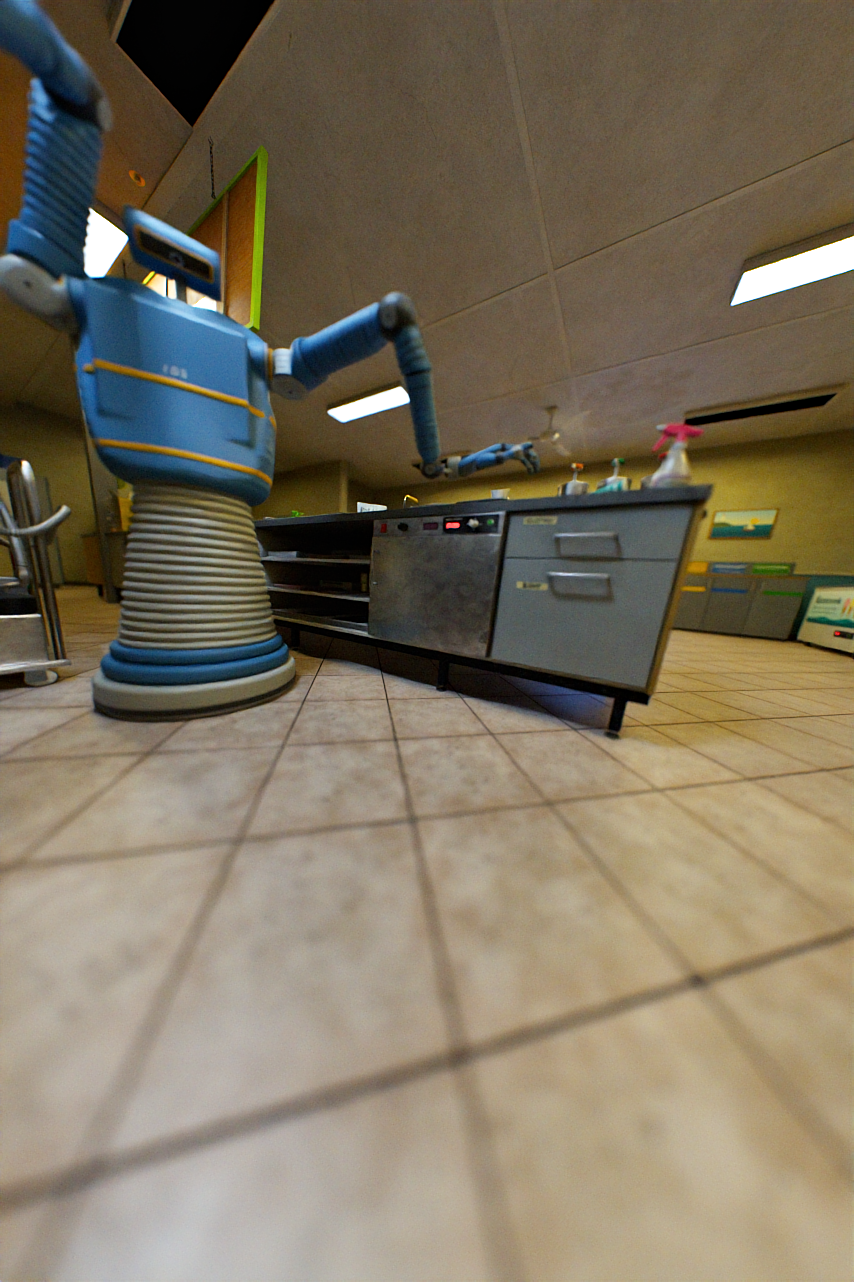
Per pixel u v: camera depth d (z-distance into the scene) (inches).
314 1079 10.89
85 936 14.57
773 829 24.57
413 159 62.23
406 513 46.79
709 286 83.37
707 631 168.77
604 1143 10.01
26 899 15.97
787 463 156.29
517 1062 11.60
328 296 94.06
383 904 16.91
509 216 70.69
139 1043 11.45
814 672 85.98
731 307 88.88
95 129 26.51
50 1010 12.12
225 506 37.59
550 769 30.74
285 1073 10.98
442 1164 9.46
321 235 77.29
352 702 43.88
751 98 51.91
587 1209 8.92
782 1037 12.75
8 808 21.60
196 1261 7.92
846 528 149.33
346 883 17.93
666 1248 8.46
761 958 15.59
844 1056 12.33
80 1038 11.46
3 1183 8.73
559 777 29.52
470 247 77.73
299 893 17.19
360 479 266.77
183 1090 10.48
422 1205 8.82
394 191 67.56
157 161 61.93
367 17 46.81
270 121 58.31
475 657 45.40
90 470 117.41
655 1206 9.03
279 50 50.07
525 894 17.99
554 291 87.48
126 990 12.83
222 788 24.99
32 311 29.88
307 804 23.88
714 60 48.50
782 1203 9.21
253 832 20.99
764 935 16.64
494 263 81.19
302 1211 8.62
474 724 39.54
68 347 124.41
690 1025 12.93
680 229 70.97
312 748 31.60
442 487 258.11
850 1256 8.52
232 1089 10.57
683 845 22.36
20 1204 8.46
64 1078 10.56
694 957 15.39
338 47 49.64
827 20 44.58
